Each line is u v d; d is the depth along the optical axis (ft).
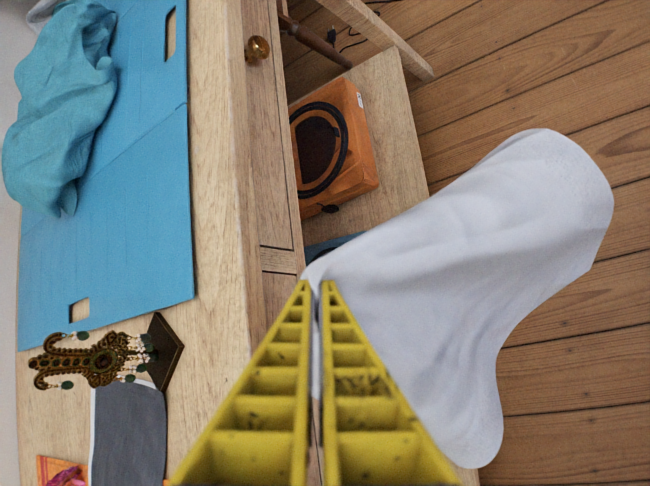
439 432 0.716
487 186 0.640
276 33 2.184
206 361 1.444
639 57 2.892
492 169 0.673
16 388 2.617
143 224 1.727
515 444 3.122
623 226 2.871
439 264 0.585
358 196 3.455
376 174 3.344
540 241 0.663
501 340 0.900
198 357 1.472
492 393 0.803
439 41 3.931
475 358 0.786
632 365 2.729
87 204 2.095
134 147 1.860
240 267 1.398
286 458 0.272
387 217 3.273
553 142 0.711
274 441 0.267
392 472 0.278
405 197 3.201
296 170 3.571
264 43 1.899
